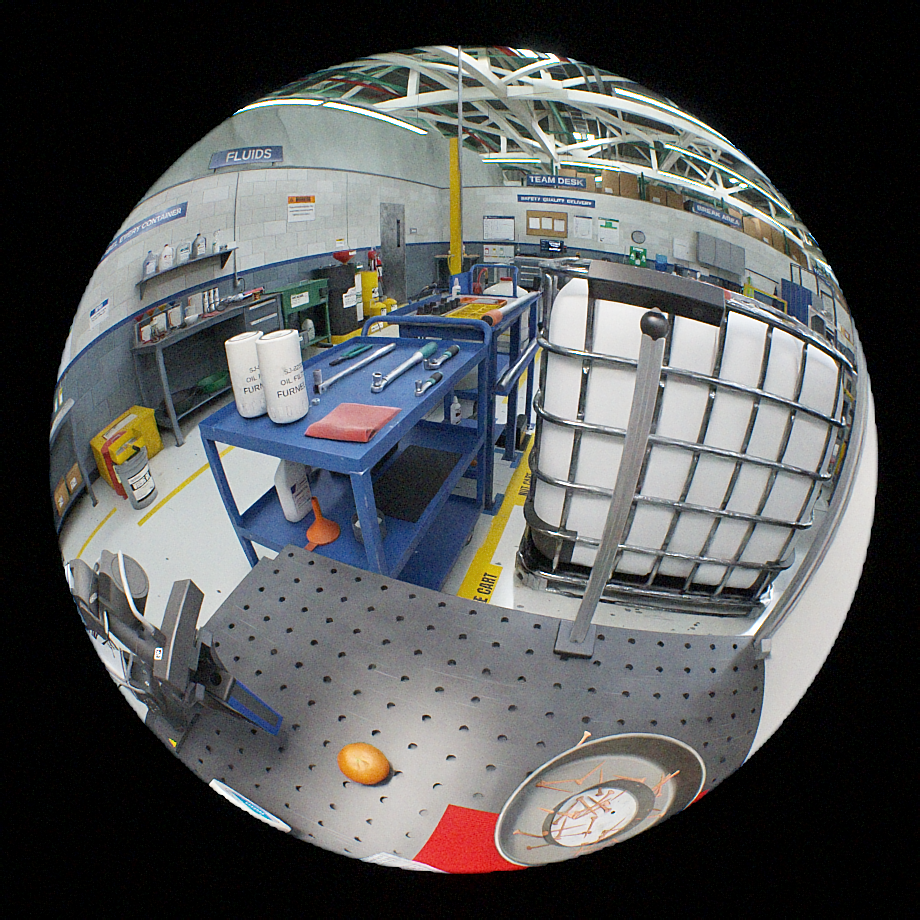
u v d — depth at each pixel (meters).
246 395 0.885
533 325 2.359
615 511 0.397
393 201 5.895
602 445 1.149
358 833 0.248
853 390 1.537
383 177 5.359
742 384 0.867
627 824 0.223
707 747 0.317
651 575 1.295
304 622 0.567
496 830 0.224
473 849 0.235
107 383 2.125
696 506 1.095
